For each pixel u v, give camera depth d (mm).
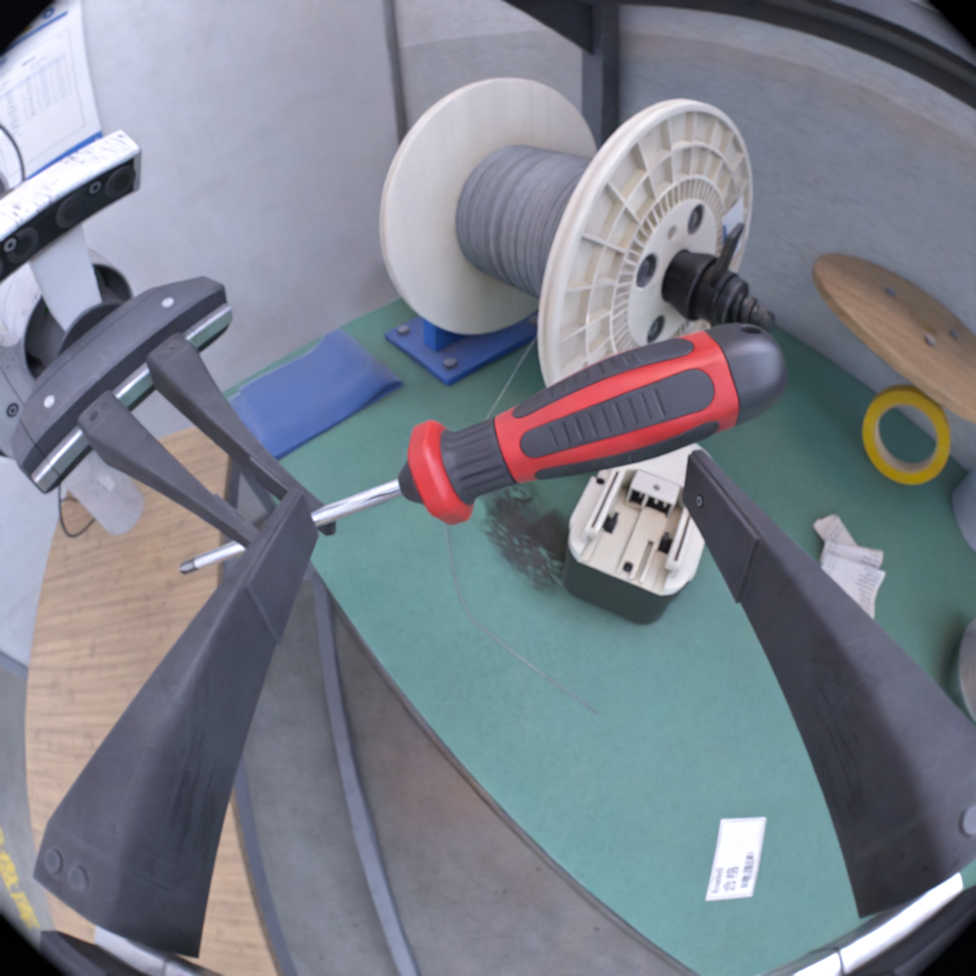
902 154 257
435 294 372
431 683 295
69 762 346
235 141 666
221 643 72
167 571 539
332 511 149
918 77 152
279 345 1073
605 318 262
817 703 57
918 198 275
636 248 240
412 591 339
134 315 155
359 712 1020
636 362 114
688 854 208
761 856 196
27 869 477
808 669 61
